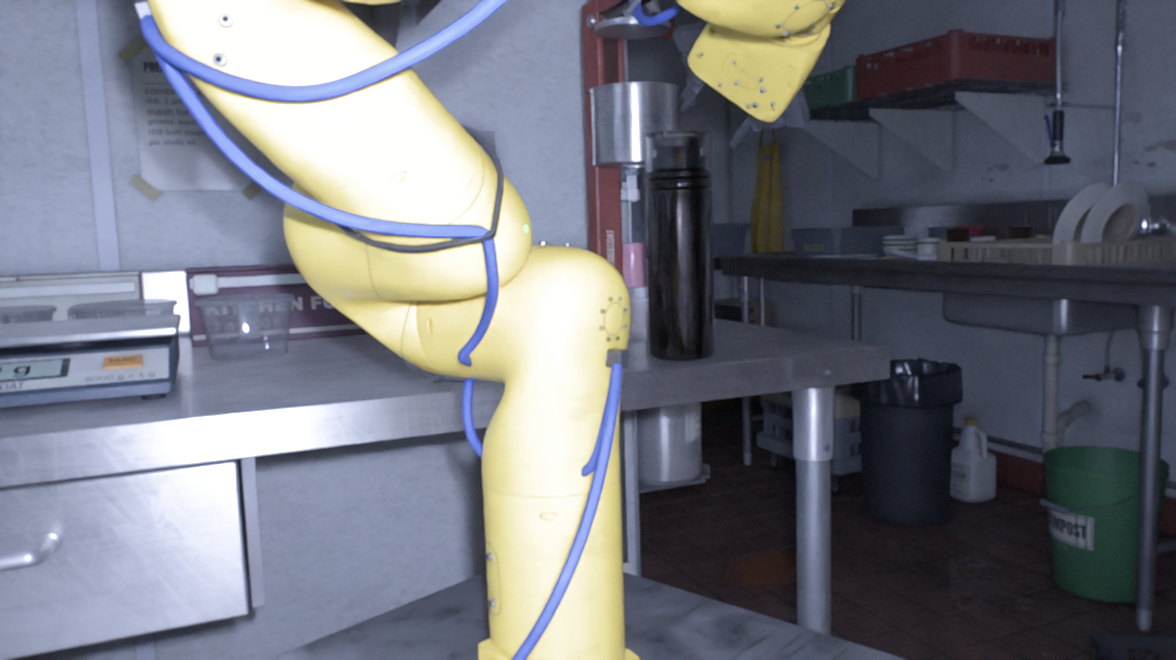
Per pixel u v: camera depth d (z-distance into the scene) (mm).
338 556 1575
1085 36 3045
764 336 1192
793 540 2963
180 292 1411
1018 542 2879
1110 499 2365
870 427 3108
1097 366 3094
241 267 1282
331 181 441
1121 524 2368
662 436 1810
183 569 786
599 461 526
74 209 1365
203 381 961
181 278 1410
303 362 1082
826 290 4416
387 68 395
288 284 1308
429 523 1636
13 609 736
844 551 2844
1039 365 3307
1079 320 2497
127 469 750
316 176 440
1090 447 2629
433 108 461
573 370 560
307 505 1545
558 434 567
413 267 497
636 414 1785
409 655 693
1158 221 2786
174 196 1419
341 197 452
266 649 1539
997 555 2772
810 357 1025
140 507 768
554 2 1643
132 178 1393
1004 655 2143
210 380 967
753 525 3113
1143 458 2206
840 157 4247
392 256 492
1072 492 2426
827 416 1100
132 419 769
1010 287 2491
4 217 1330
